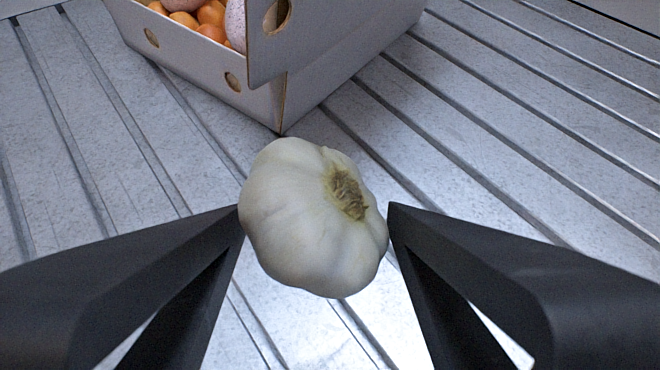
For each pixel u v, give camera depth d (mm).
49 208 328
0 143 393
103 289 55
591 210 319
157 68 467
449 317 94
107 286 56
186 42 375
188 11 421
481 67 439
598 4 503
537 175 342
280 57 281
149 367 83
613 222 312
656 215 315
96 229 315
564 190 332
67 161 360
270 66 279
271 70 284
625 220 315
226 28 331
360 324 268
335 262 100
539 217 315
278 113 362
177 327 90
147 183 343
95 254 69
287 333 262
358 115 393
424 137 385
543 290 55
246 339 260
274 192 98
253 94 359
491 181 339
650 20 468
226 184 341
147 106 406
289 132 380
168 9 416
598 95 406
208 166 354
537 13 507
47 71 445
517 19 499
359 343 258
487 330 92
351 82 426
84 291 54
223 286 106
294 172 101
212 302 98
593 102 403
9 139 379
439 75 431
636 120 382
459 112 394
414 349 254
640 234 311
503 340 257
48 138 379
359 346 256
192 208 326
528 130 377
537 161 357
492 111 394
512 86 418
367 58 435
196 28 418
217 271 102
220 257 106
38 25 506
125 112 419
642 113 388
